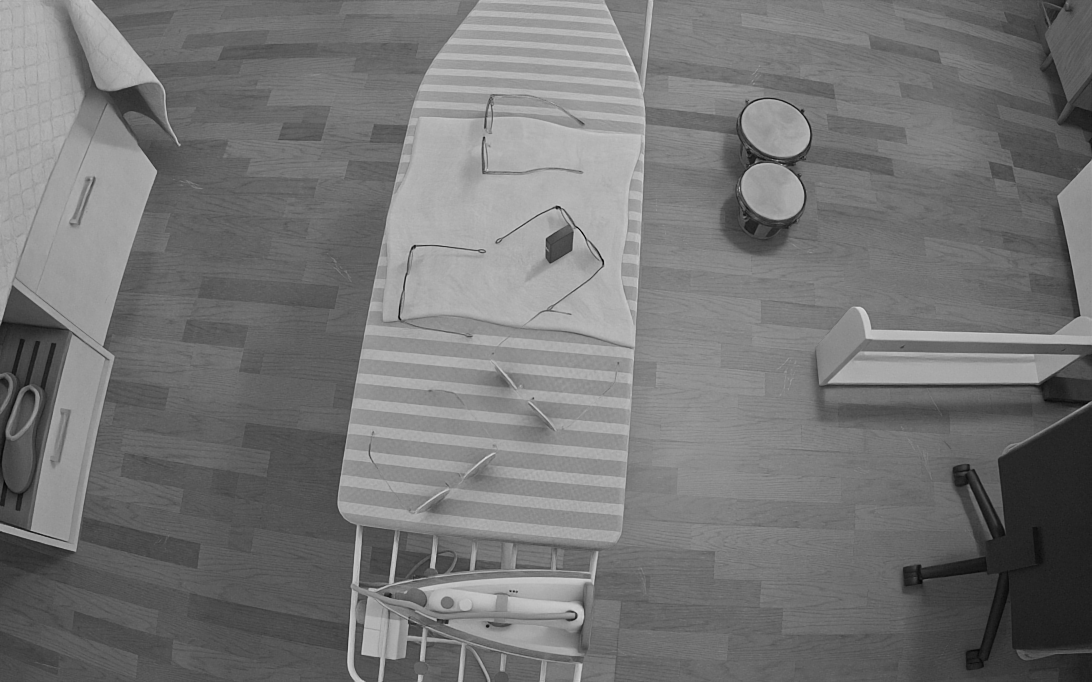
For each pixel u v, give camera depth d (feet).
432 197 3.627
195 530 5.927
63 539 5.612
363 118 7.335
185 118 7.387
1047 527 3.832
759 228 6.671
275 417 6.282
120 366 6.422
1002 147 7.368
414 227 3.570
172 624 5.637
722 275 6.760
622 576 5.867
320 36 7.743
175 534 5.908
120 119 6.234
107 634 5.568
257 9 7.931
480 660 5.547
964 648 5.589
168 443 6.182
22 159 4.550
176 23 7.910
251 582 5.794
